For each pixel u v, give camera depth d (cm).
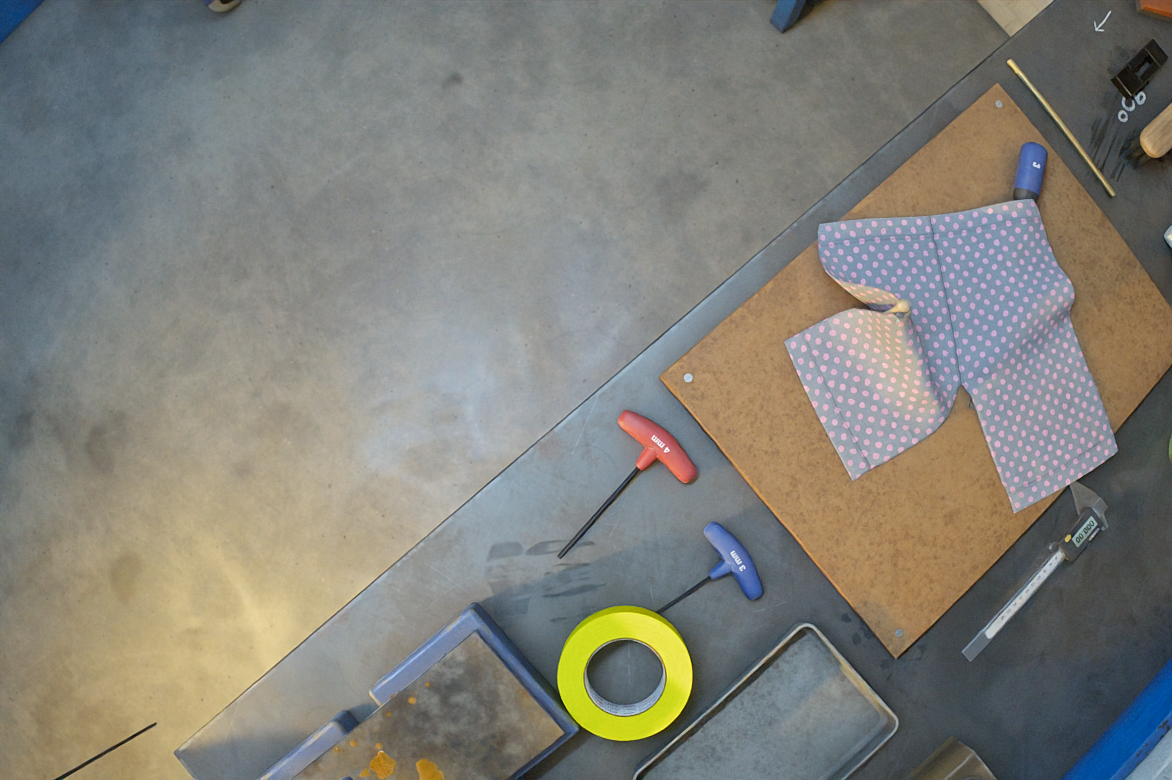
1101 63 95.9
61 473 179.7
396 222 183.5
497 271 182.8
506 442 180.5
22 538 178.6
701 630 91.3
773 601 91.5
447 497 179.7
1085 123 95.3
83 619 177.4
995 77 95.6
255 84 185.8
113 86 185.9
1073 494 91.9
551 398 181.1
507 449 180.4
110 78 186.1
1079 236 92.7
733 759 90.2
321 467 180.0
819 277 92.2
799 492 90.7
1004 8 181.0
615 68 186.0
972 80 95.5
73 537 178.7
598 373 181.5
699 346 91.7
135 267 182.9
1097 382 91.5
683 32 186.6
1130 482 92.4
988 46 187.0
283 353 181.6
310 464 180.1
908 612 89.8
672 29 186.7
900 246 92.2
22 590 177.8
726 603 91.5
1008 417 91.0
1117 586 91.5
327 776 83.7
